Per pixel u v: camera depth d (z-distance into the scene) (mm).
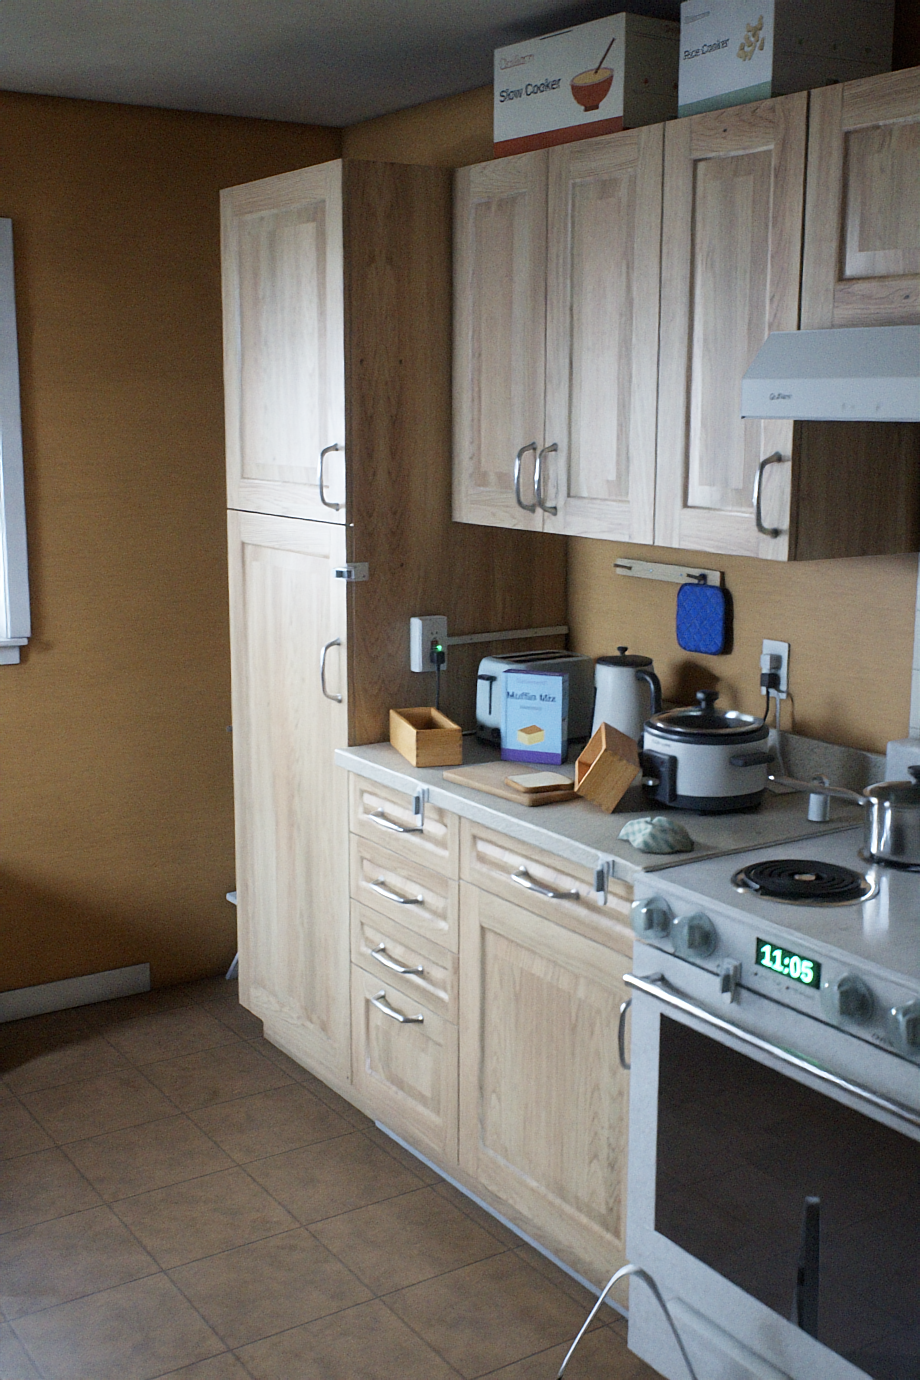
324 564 3445
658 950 2496
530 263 3140
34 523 4055
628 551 3489
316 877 3616
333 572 3321
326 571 3438
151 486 4217
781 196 2551
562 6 3009
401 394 3362
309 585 3503
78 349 4049
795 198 2526
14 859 4165
